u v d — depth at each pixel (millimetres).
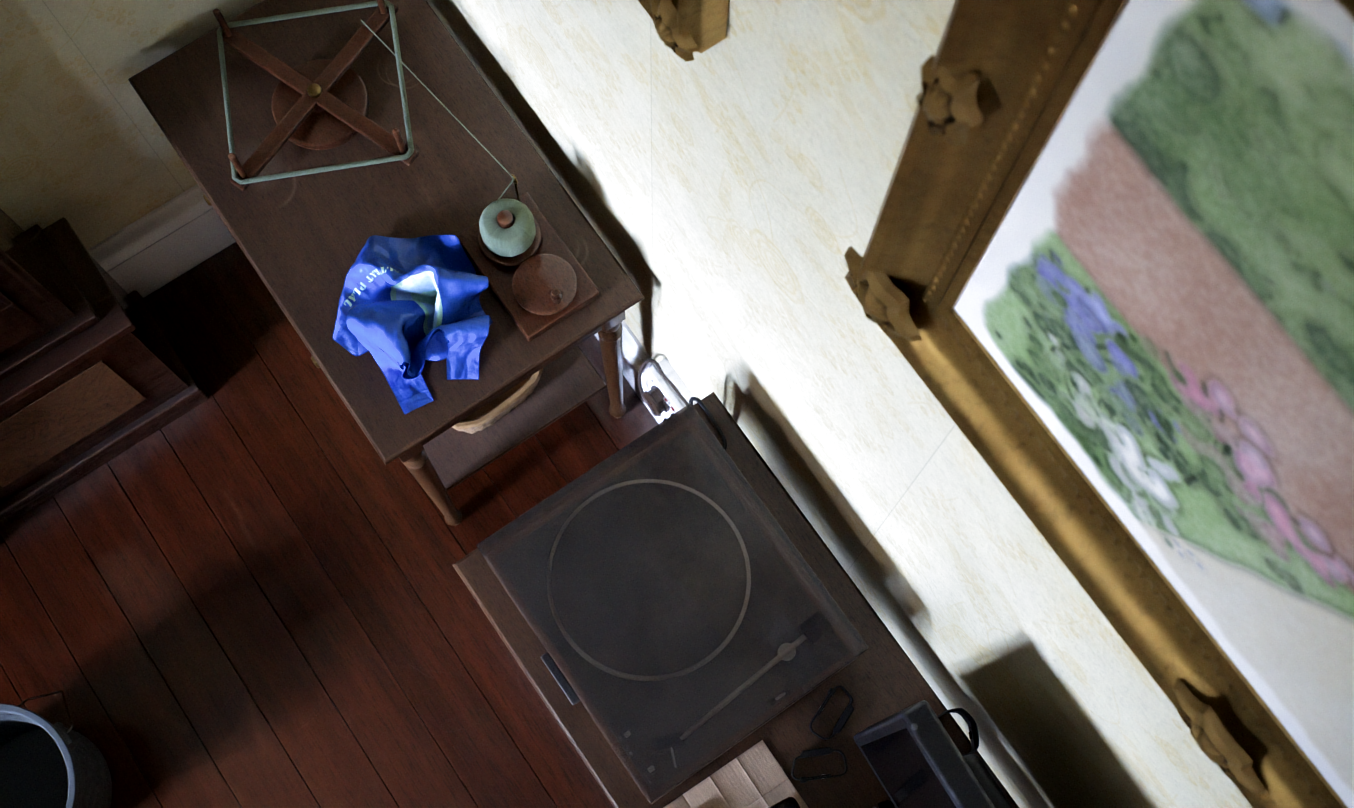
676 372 2673
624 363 2952
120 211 2816
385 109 2412
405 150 2334
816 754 2135
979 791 1664
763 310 1919
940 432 1588
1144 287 975
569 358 2864
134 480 2986
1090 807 1950
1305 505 959
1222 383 960
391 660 2897
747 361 2158
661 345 2650
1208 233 872
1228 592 1137
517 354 2306
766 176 1593
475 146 2396
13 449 2733
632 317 2734
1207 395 986
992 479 1531
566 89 2147
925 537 1881
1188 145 838
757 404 2263
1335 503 925
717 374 2386
